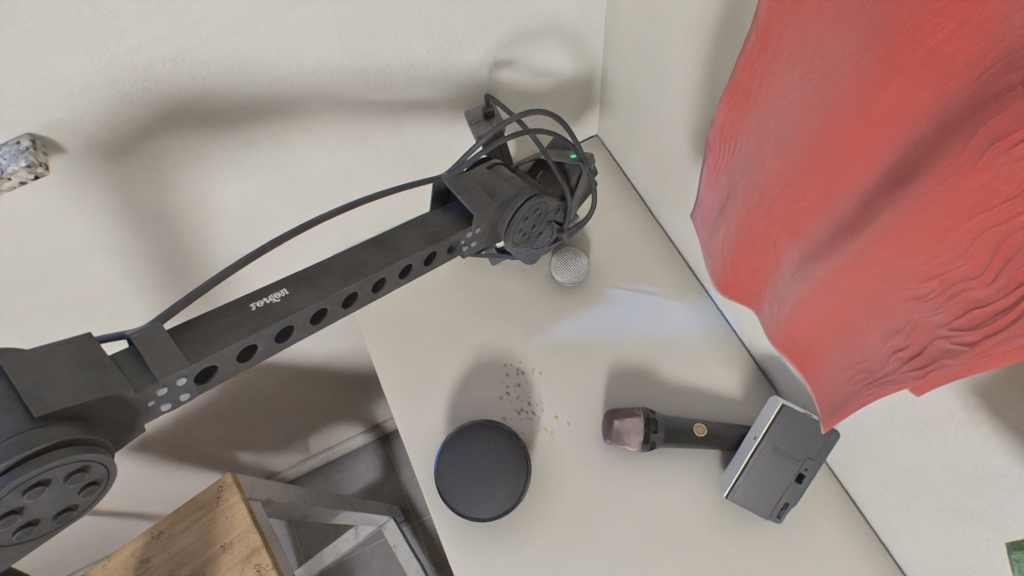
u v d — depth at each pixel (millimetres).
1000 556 442
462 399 706
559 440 674
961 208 242
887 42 242
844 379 394
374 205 763
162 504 1344
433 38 581
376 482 1554
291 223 721
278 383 1079
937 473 469
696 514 626
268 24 495
